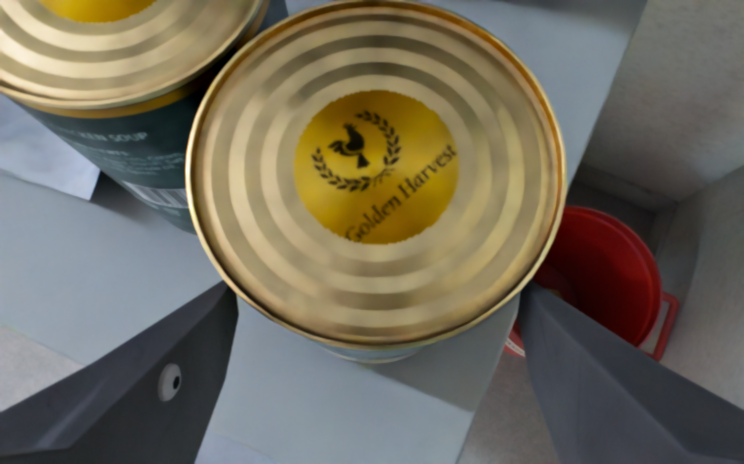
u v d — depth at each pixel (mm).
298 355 232
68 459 71
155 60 130
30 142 252
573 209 901
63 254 243
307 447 223
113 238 245
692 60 773
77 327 235
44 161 250
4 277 240
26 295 239
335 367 231
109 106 126
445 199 121
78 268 242
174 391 93
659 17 731
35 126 254
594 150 1081
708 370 761
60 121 136
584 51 269
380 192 122
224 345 117
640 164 1057
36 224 246
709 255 901
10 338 1119
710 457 66
